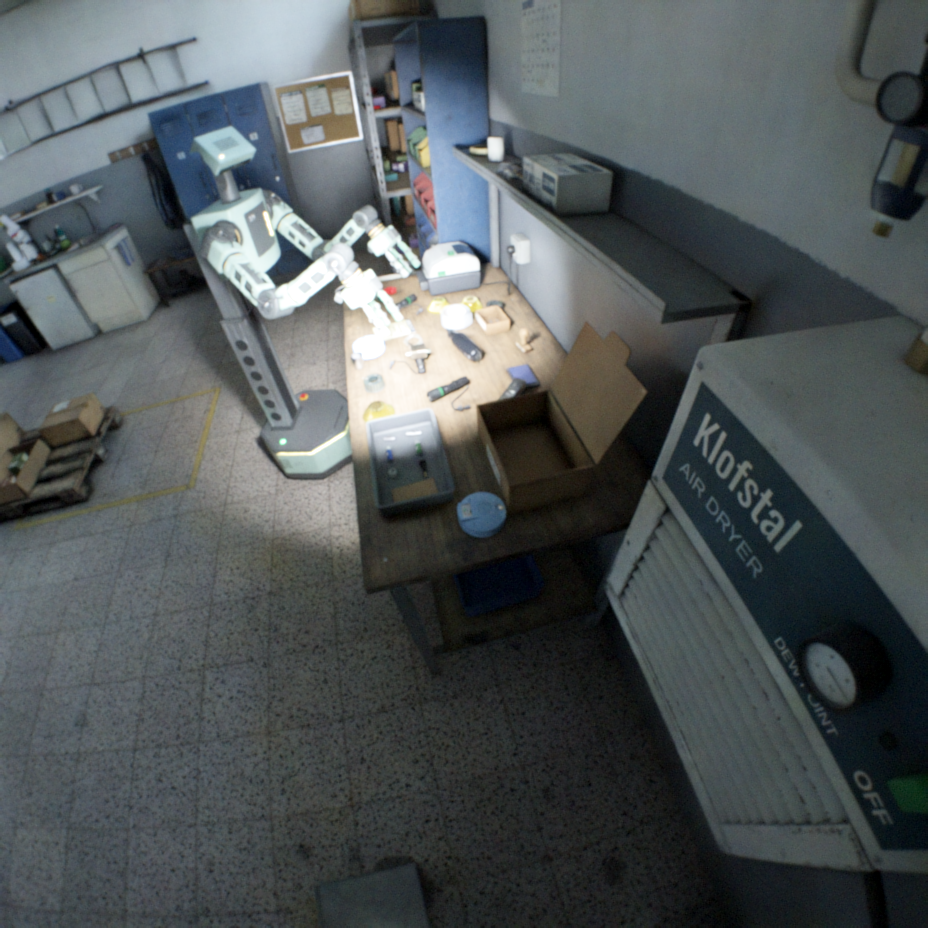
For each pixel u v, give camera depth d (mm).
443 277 1688
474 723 1423
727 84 514
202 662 1609
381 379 1324
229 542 2023
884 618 201
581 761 1306
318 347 3193
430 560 917
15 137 2728
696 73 561
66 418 2353
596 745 1337
